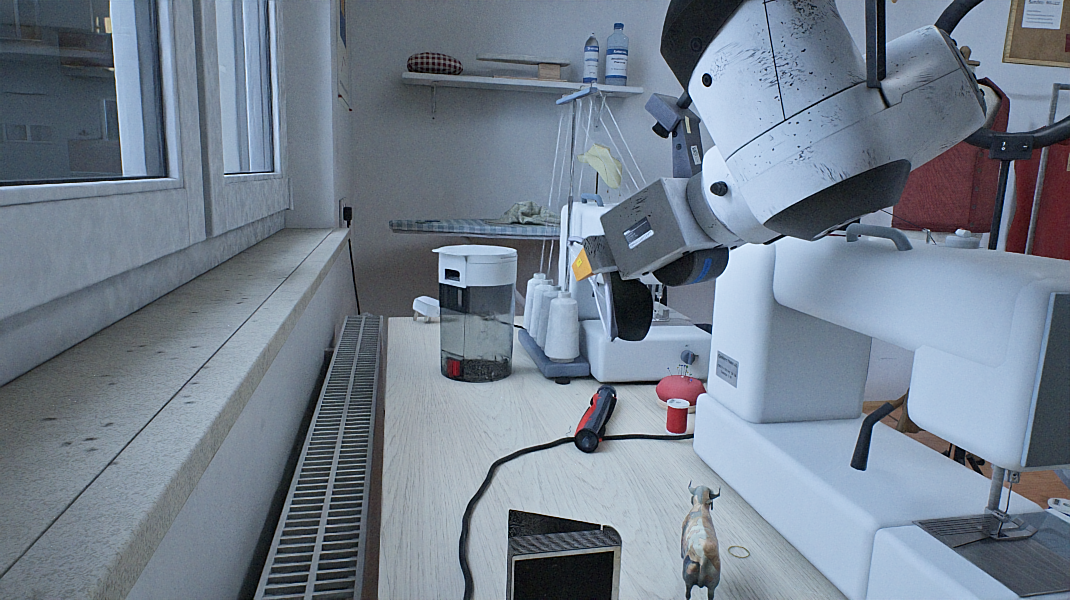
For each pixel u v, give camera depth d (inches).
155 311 28.75
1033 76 122.60
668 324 45.83
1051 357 15.97
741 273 28.18
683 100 22.31
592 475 30.01
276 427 34.79
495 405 38.50
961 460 74.56
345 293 84.11
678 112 21.98
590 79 99.71
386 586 21.56
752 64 14.72
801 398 27.99
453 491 28.07
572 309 42.88
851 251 22.34
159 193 29.32
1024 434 16.46
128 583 11.45
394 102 99.89
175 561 18.75
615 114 107.36
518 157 105.33
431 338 53.11
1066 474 28.63
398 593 21.23
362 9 96.62
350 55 96.26
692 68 15.78
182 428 16.37
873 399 128.32
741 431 27.56
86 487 13.37
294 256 47.18
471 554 23.52
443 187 103.73
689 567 20.31
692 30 15.29
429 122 101.49
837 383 28.23
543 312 45.60
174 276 33.38
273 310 29.75
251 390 21.33
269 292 33.83
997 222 70.00
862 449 20.35
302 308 33.23
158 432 16.08
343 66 81.93
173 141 32.26
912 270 19.63
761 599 21.57
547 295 45.32
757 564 23.53
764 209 15.73
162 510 13.14
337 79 73.30
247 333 25.62
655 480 29.73
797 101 14.46
